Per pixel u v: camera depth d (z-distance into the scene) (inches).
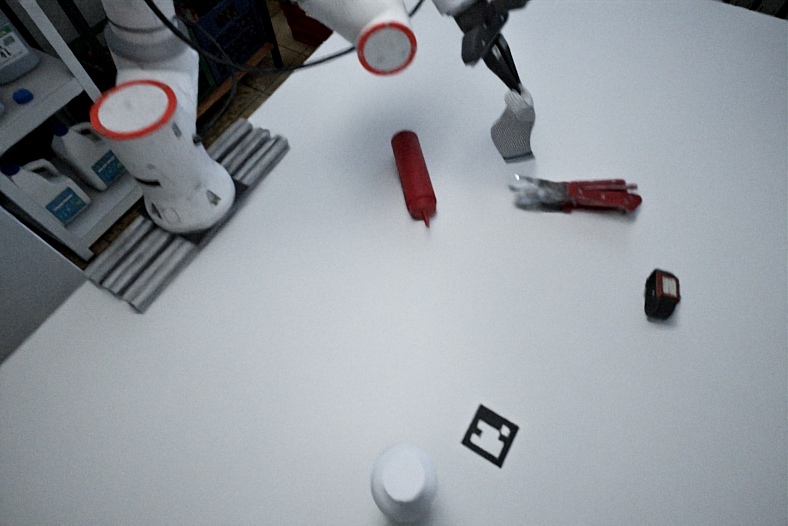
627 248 32.63
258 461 26.01
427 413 27.20
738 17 45.63
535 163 36.56
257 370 28.56
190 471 25.79
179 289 31.36
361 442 26.45
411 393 27.78
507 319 30.07
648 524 24.32
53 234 61.52
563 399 27.53
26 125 52.79
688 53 42.99
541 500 24.91
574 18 45.74
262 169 35.26
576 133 38.11
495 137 34.48
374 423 26.95
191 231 31.81
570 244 32.84
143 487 25.42
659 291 28.61
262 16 79.42
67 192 64.01
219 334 29.74
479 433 26.62
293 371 28.51
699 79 41.22
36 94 53.65
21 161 73.15
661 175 35.86
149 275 30.56
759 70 41.76
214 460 26.06
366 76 41.76
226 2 72.05
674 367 28.42
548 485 25.27
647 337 29.38
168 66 28.39
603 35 44.39
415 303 30.69
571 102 39.91
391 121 38.95
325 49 43.67
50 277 56.63
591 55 42.95
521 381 28.08
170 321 30.22
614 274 31.62
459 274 31.73
